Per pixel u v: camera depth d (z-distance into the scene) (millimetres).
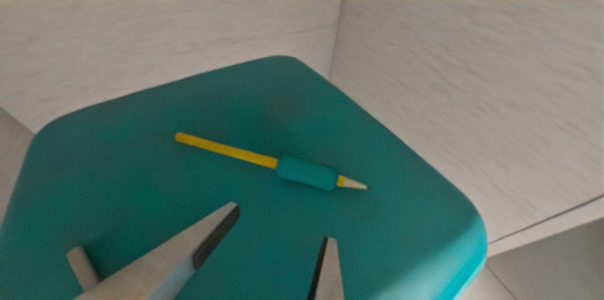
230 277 108
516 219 268
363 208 138
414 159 169
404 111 402
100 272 104
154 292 55
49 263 104
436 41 299
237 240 122
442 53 297
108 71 343
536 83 210
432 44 307
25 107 315
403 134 424
